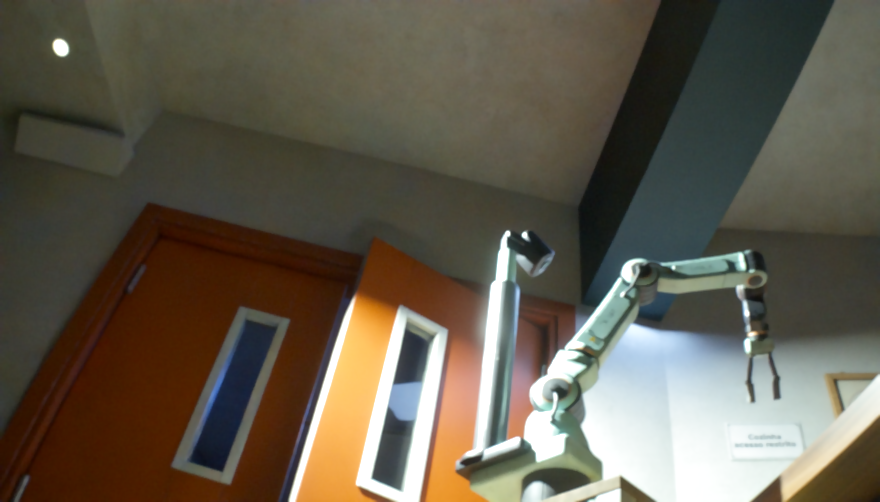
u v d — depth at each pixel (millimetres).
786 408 1973
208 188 2374
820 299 2326
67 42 2165
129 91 2406
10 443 1477
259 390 1846
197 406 1762
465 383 1900
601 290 2252
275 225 2303
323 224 2353
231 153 2546
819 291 2358
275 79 2521
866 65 2107
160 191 2313
